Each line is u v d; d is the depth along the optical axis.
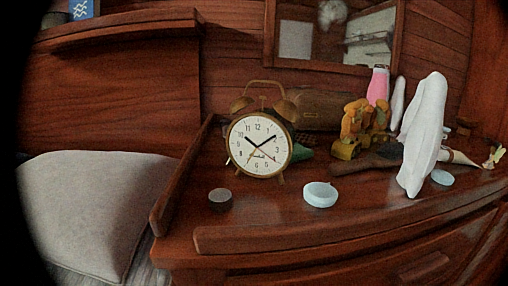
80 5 0.334
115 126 0.531
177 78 0.524
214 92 0.579
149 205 0.352
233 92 0.590
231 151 0.283
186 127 0.581
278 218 0.227
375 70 0.568
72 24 0.298
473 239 0.330
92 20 0.310
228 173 0.318
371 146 0.477
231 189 0.276
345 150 0.383
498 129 0.586
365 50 0.600
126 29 0.340
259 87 0.600
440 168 0.368
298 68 0.579
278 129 0.253
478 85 0.671
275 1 0.494
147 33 0.389
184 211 0.223
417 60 0.658
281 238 0.172
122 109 0.519
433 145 0.244
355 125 0.376
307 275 0.217
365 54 0.606
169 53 0.494
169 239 0.179
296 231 0.174
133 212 0.299
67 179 0.282
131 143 0.562
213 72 0.557
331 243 0.192
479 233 0.329
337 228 0.182
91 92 0.476
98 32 0.325
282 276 0.215
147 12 0.338
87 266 0.191
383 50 0.610
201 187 0.274
